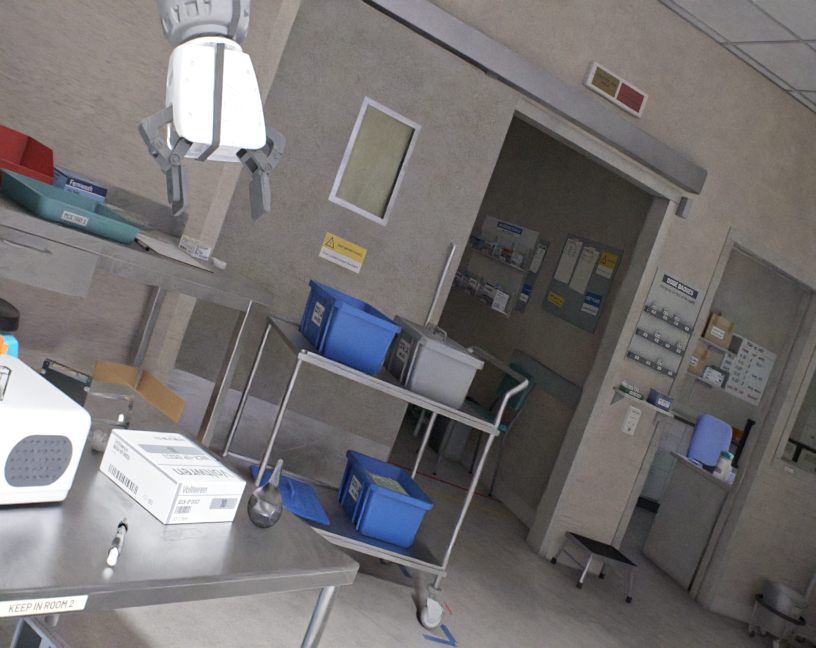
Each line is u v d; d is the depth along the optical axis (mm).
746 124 5655
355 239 4785
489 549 5319
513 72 4889
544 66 5086
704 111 5524
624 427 5700
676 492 6956
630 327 5599
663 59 5353
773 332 9964
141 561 1060
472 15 4880
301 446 4886
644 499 9107
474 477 3740
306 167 4622
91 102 3112
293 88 4524
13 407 1002
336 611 3548
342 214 4735
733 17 4989
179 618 2937
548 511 5699
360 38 4599
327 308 3559
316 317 3654
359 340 3535
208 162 3573
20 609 887
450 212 4949
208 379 4639
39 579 915
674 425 8996
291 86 4519
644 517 8676
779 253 5938
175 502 1193
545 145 7660
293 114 4548
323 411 4896
